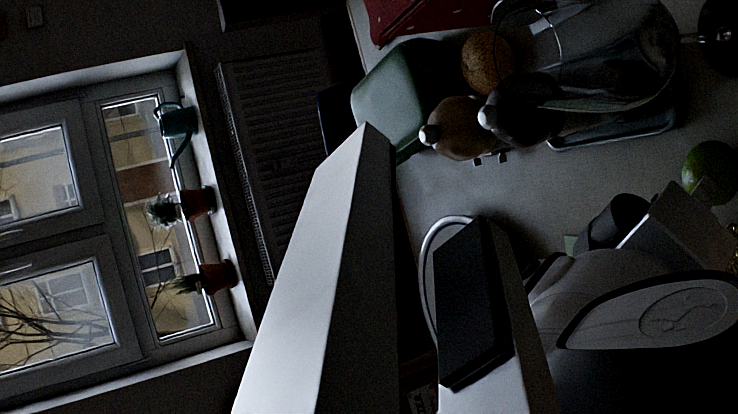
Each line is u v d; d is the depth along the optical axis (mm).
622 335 225
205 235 2573
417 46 777
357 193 94
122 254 2425
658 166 567
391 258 89
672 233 343
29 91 2240
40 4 2155
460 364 103
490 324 103
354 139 111
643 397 200
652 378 199
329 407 62
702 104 509
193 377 2269
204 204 2411
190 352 2496
